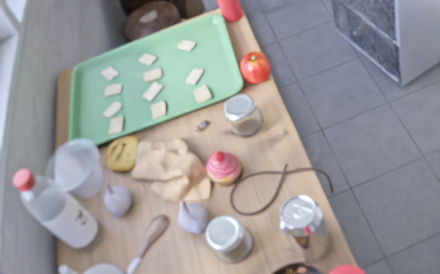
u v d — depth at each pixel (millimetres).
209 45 1171
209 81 1084
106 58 1192
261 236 806
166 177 881
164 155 911
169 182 889
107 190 851
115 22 2186
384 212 1644
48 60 1213
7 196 774
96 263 814
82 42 1575
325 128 1942
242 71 1035
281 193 859
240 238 732
